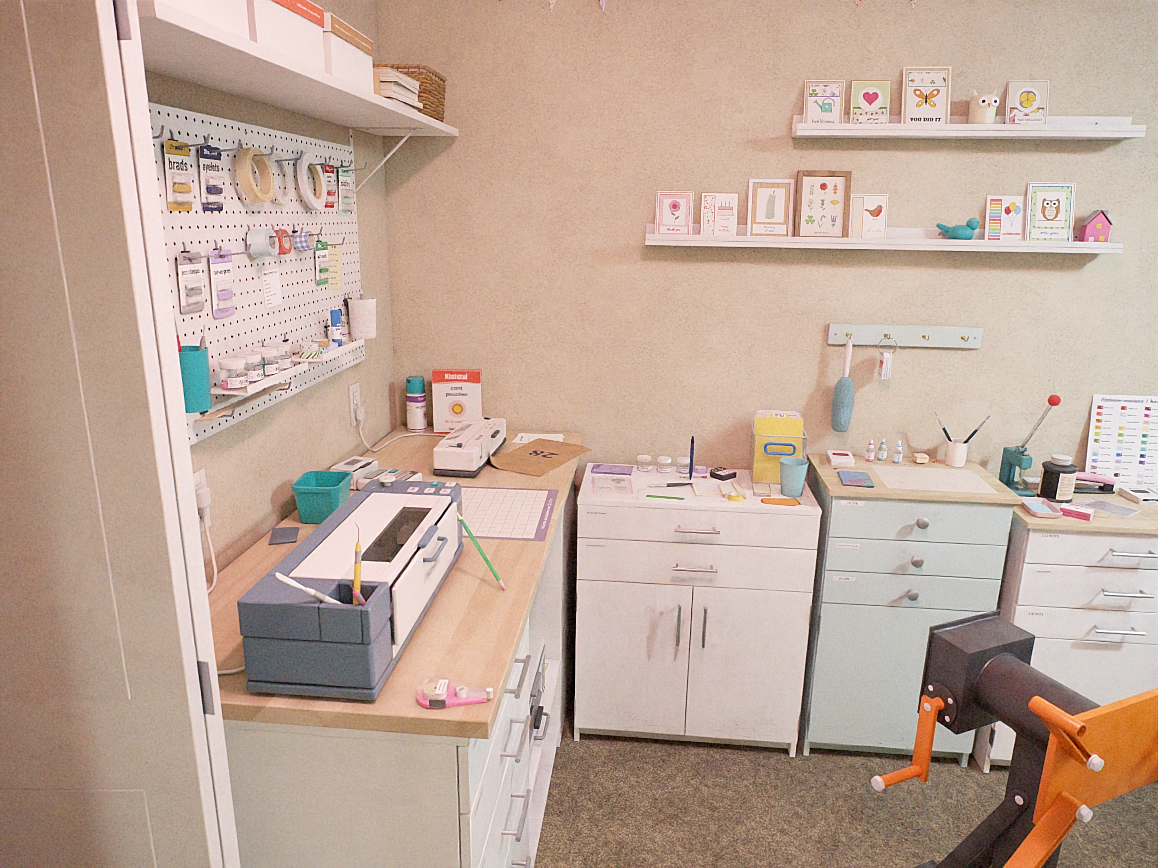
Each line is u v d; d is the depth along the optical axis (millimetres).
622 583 2299
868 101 2215
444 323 2513
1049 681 1281
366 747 1132
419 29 2292
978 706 1363
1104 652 2207
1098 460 2399
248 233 1557
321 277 1897
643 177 2340
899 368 2414
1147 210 2233
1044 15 2132
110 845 947
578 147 2335
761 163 2298
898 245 2239
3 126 733
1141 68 2143
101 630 871
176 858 956
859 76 2214
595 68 2274
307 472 1836
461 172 2386
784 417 2396
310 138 1834
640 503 2228
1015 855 1132
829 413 2471
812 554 2219
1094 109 2180
